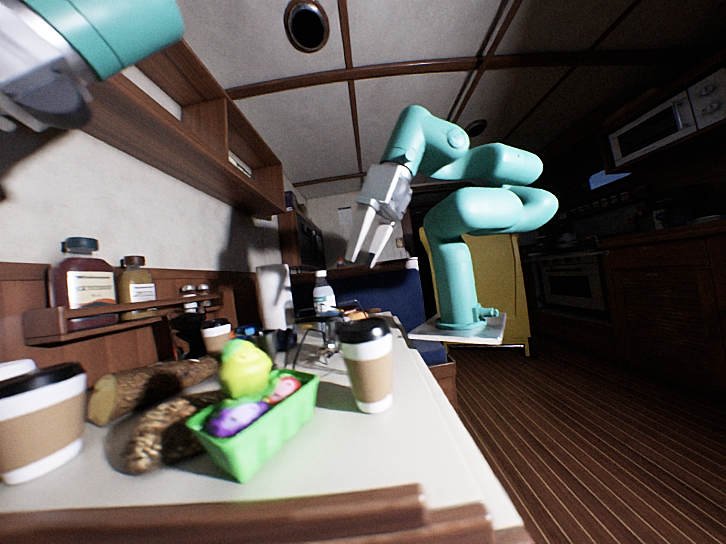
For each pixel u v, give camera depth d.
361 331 0.208
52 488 0.144
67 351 0.328
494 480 0.141
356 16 0.653
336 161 1.593
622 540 0.450
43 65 0.133
